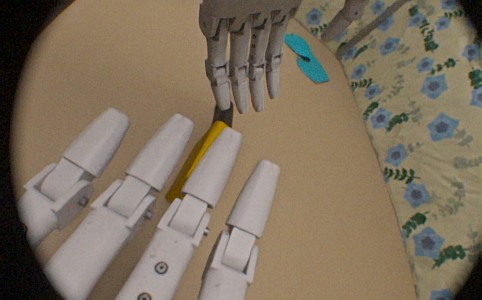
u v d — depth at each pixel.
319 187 0.361
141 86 0.239
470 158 0.415
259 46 0.169
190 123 0.084
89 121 0.186
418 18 0.630
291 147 0.366
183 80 0.285
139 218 0.064
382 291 0.336
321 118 0.497
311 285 0.254
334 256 0.304
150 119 0.228
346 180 0.431
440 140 0.486
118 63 0.233
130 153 0.198
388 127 0.617
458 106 0.472
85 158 0.063
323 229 0.317
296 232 0.281
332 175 0.406
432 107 0.526
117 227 0.058
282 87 0.450
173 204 0.072
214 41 0.140
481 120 0.416
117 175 0.182
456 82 0.487
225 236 0.072
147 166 0.072
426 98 0.544
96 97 0.200
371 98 0.696
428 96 0.541
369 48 0.777
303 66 0.579
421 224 0.457
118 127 0.071
